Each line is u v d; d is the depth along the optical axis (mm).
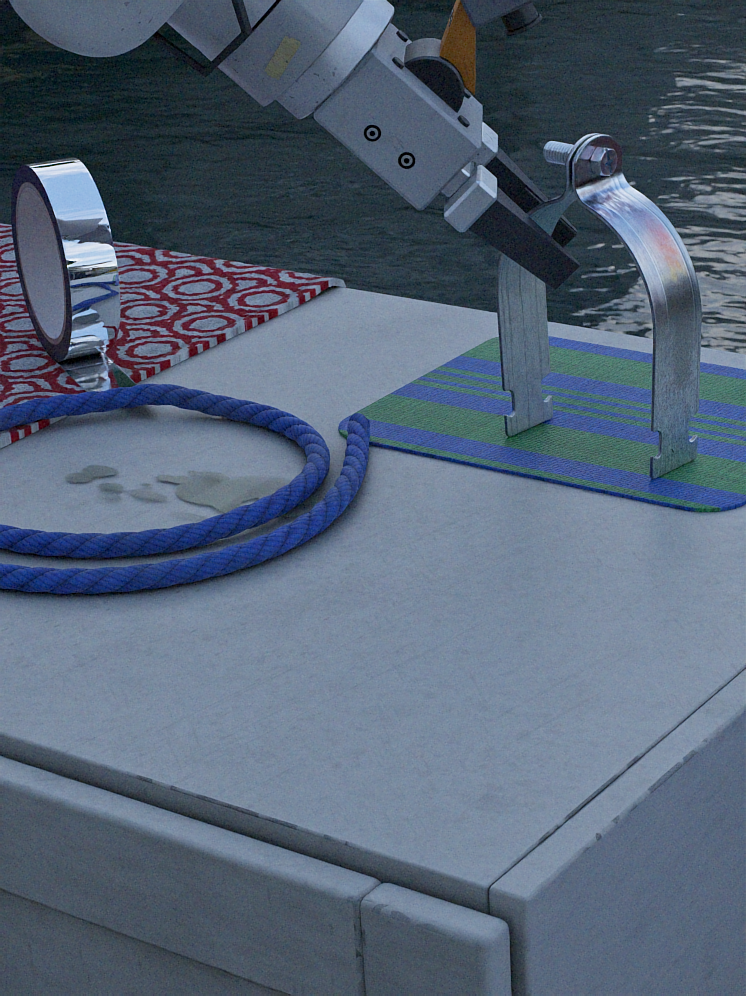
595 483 1071
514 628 947
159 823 838
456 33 1045
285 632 954
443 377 1206
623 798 822
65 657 944
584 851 794
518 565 1000
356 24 1034
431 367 1225
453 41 1047
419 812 821
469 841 802
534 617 955
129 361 1246
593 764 845
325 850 812
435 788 835
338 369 1230
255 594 988
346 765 854
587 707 883
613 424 1135
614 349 1230
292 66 1030
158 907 846
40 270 1277
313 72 1036
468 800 827
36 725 894
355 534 1038
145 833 836
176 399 1174
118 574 991
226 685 915
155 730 885
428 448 1120
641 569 990
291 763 857
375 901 785
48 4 944
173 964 861
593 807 817
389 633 948
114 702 907
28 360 1256
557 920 787
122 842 845
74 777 875
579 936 802
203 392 1175
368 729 877
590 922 807
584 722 873
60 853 867
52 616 979
